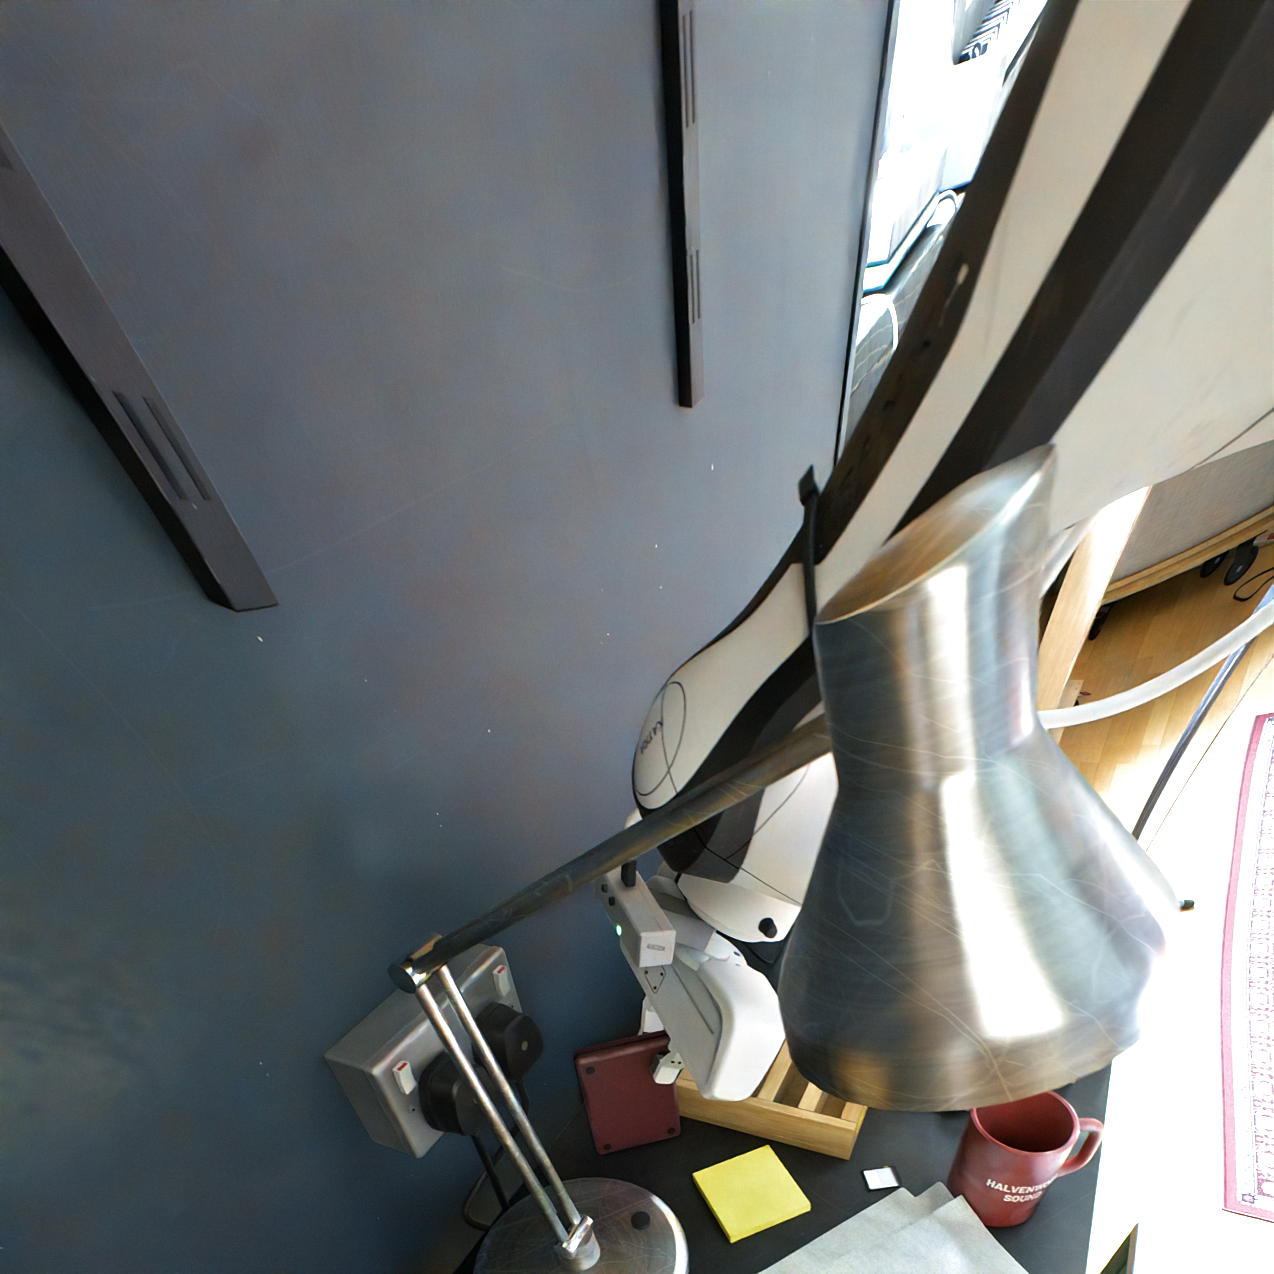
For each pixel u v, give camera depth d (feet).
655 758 1.063
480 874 1.781
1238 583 12.338
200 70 1.233
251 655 1.210
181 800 1.155
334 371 1.318
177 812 1.153
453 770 1.600
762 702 0.934
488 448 1.554
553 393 1.695
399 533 1.398
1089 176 0.707
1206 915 7.272
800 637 0.885
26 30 1.122
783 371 2.579
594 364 1.798
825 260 2.710
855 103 2.715
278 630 1.239
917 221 5.586
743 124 2.215
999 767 0.621
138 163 1.171
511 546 1.620
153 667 1.123
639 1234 1.881
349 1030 1.549
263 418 1.235
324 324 1.313
